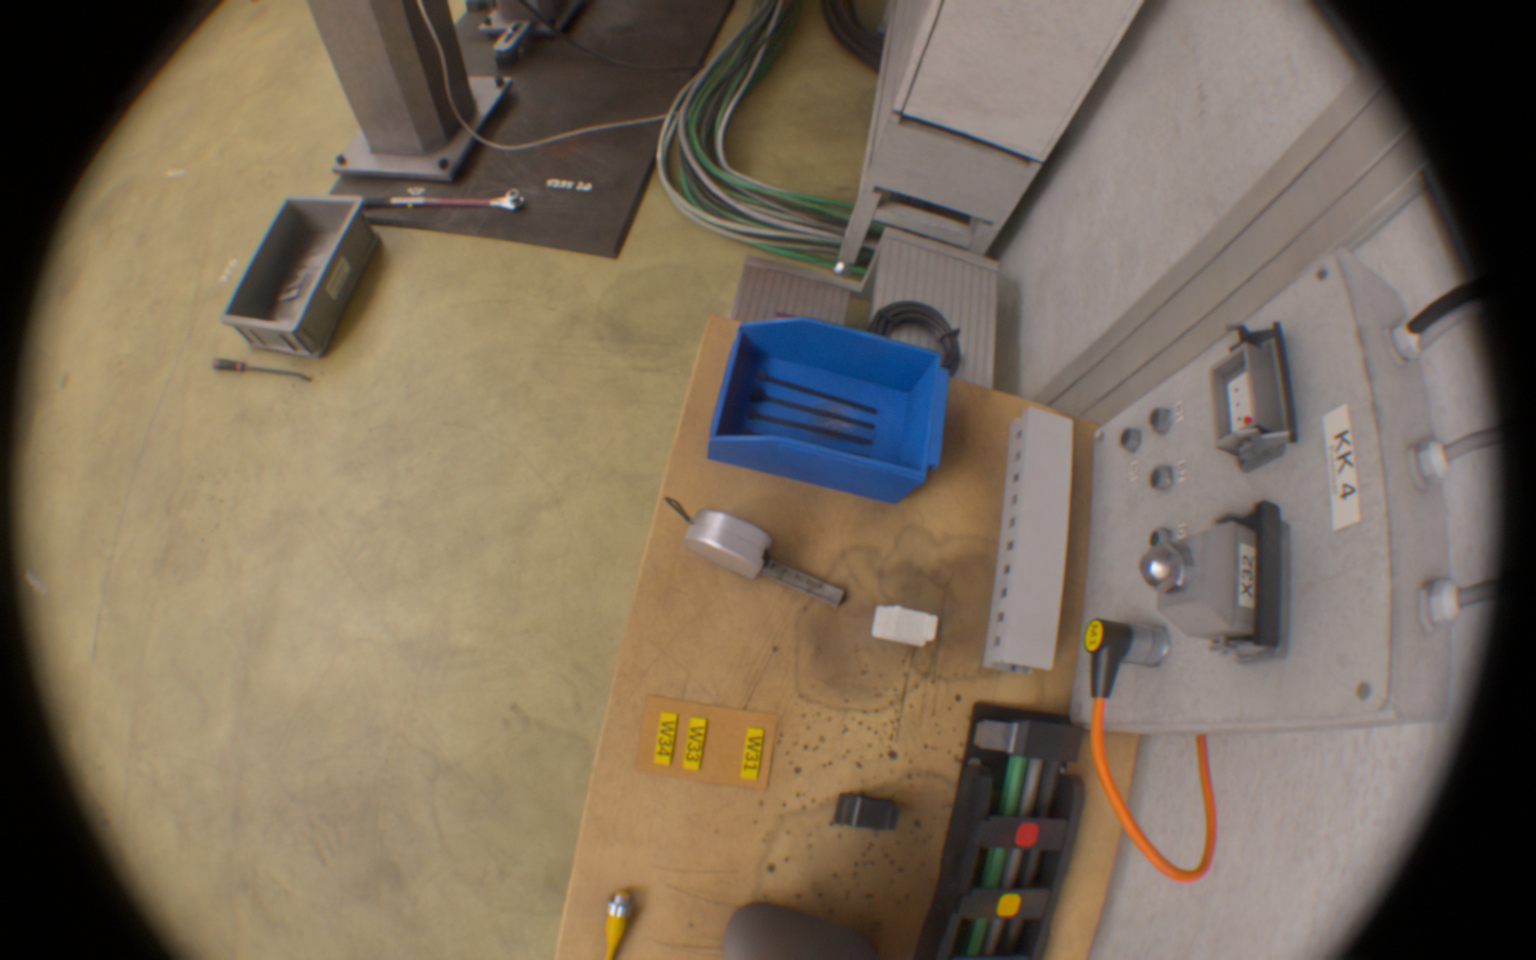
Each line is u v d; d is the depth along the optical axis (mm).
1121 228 881
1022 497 520
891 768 491
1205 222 649
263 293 1385
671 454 546
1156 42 753
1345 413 263
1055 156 1187
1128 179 864
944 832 479
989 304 1161
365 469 1353
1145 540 467
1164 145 750
